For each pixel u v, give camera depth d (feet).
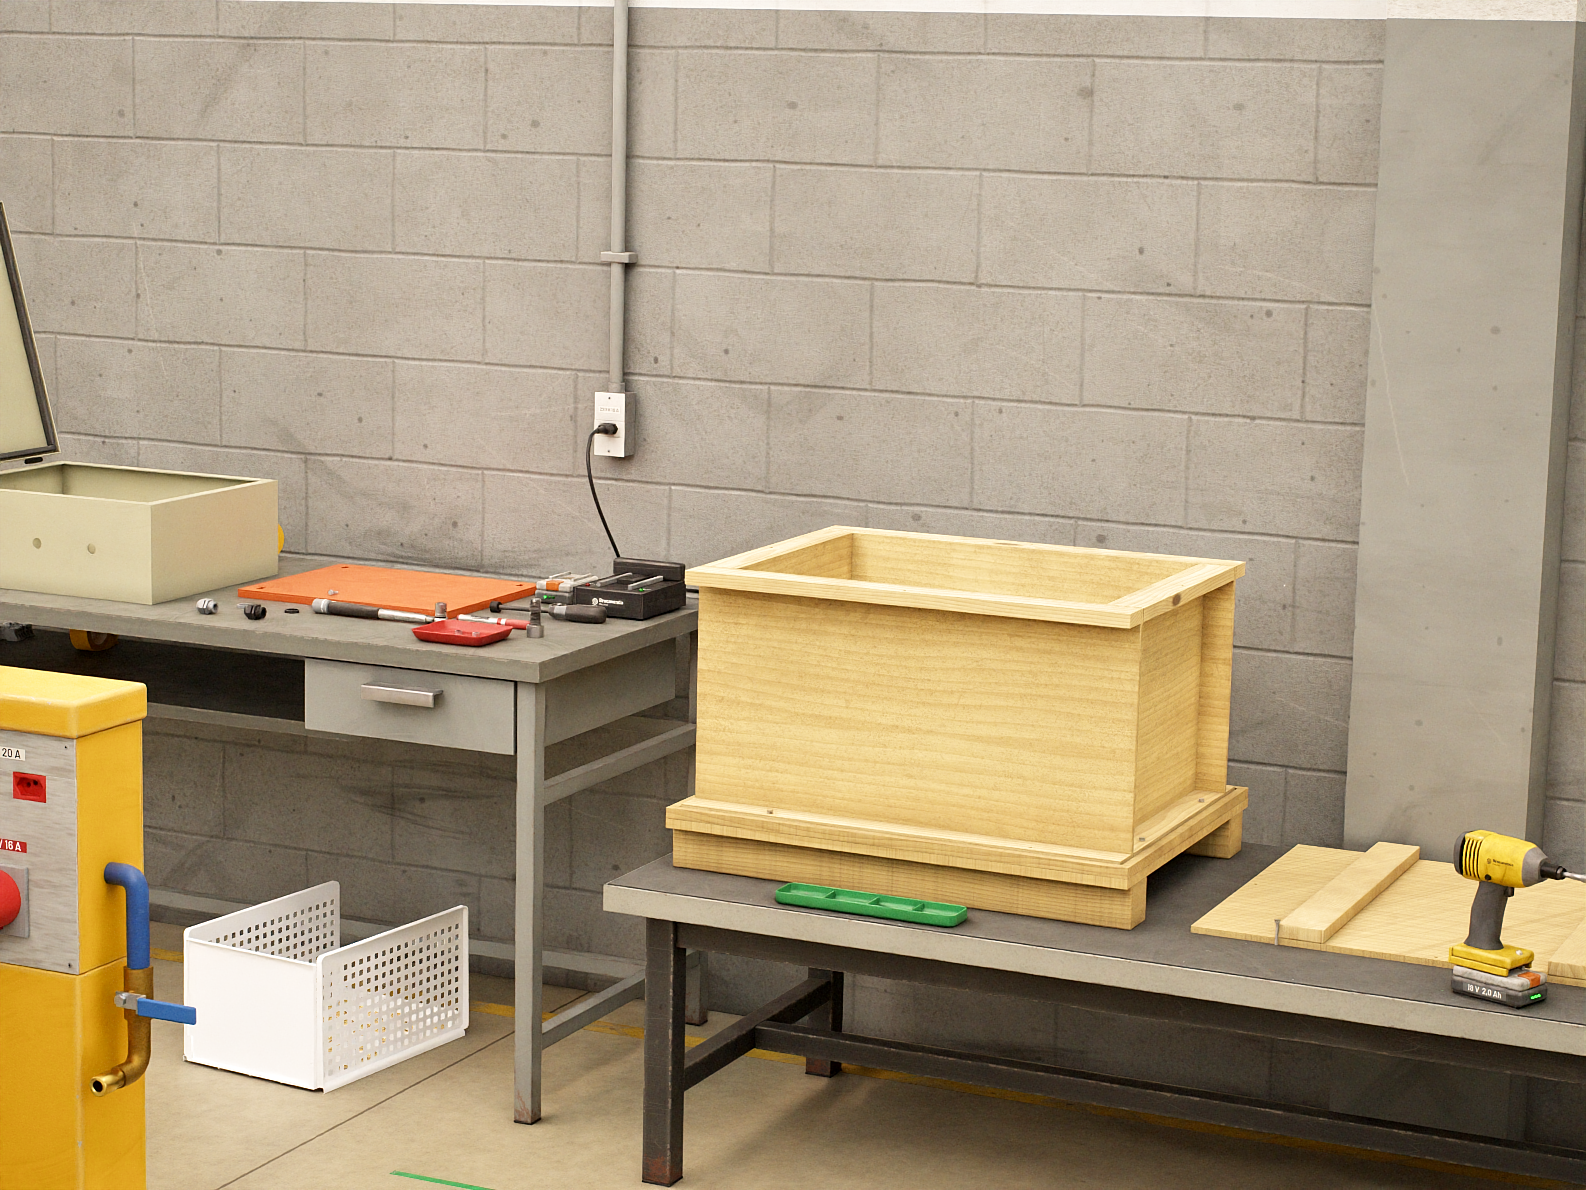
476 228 19.845
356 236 20.219
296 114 20.277
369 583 19.332
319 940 19.642
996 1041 19.141
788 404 19.117
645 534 19.652
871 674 16.416
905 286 18.691
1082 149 18.115
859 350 18.872
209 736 21.254
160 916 21.640
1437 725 17.222
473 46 19.670
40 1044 11.430
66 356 21.302
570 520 19.860
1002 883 16.119
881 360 18.822
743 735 16.779
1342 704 17.939
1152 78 17.883
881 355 18.818
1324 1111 16.454
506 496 20.029
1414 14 16.729
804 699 16.599
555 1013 19.811
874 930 15.920
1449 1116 17.507
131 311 21.028
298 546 20.740
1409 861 17.079
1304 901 16.367
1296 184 17.625
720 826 16.660
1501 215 16.688
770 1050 17.660
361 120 20.082
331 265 20.328
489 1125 17.732
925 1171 17.157
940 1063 17.229
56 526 18.921
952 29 18.341
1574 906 16.387
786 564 17.267
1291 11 17.499
